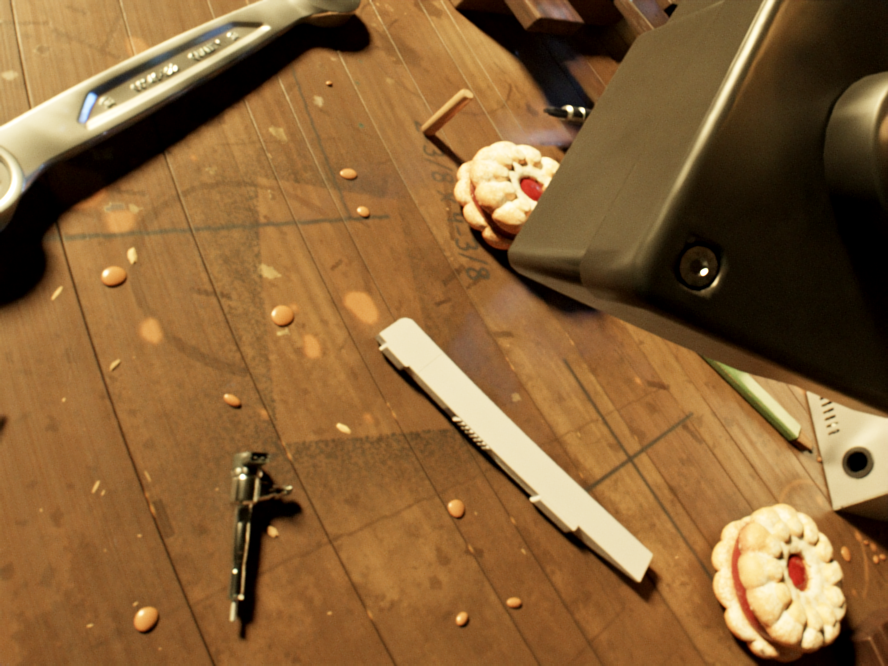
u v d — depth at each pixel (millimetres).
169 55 261
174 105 259
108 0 268
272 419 202
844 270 70
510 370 286
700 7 96
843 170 68
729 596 254
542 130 442
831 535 341
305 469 197
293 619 164
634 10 575
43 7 242
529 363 296
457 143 374
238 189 255
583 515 245
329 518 191
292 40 336
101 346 181
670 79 81
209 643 148
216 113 272
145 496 162
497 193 321
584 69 545
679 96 73
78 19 251
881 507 360
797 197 68
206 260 225
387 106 354
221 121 271
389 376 244
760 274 64
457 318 288
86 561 143
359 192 300
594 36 603
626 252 60
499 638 196
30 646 125
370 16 398
